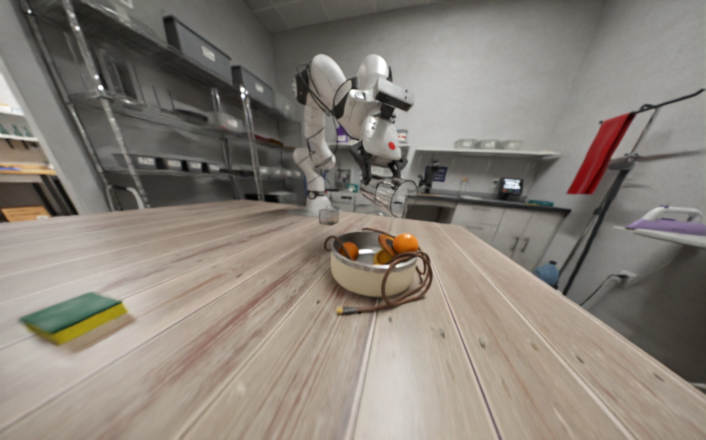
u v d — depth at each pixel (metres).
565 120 1.518
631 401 0.166
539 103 1.592
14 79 0.733
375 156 0.349
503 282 0.388
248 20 1.744
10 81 0.741
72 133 0.906
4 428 0.117
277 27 1.952
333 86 0.507
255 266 0.379
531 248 1.562
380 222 0.913
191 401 0.146
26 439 0.114
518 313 0.289
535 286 0.380
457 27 1.568
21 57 0.732
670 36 0.883
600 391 0.175
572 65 1.439
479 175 1.954
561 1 1.327
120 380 0.156
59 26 0.802
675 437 0.139
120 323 0.214
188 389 0.155
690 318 0.717
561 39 1.404
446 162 2.004
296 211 0.969
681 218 0.787
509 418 0.150
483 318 0.272
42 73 0.788
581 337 0.245
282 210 1.041
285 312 0.256
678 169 0.815
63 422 0.125
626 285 0.956
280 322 0.237
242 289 0.299
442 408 0.155
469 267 0.453
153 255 0.391
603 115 1.204
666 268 0.814
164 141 1.286
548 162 1.651
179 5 1.227
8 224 0.505
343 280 0.309
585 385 0.180
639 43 1.025
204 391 0.154
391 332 0.235
